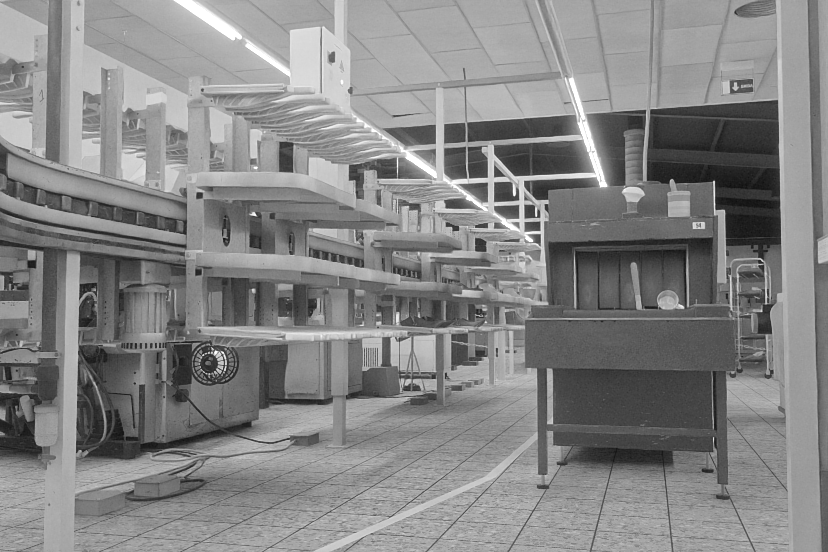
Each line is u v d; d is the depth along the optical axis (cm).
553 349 326.1
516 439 500.8
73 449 251.2
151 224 285.7
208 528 285.1
